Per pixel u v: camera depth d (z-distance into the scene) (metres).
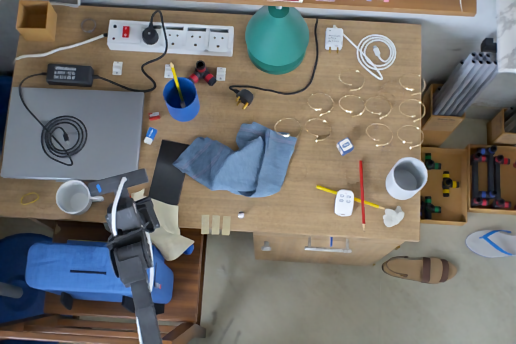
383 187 1.717
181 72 1.788
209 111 1.764
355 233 1.691
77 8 1.831
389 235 1.690
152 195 1.704
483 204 2.397
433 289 2.401
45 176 1.703
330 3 1.319
